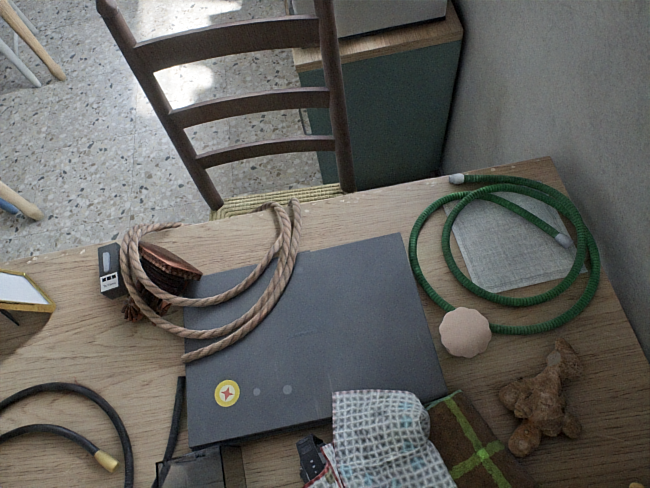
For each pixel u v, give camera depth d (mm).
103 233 1629
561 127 706
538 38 724
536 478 510
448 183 695
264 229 696
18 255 1629
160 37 724
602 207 637
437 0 978
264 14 2067
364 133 1278
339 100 831
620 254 616
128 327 650
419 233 663
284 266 629
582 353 564
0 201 1637
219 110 852
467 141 1184
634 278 596
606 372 551
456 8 1076
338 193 1067
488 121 1009
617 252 622
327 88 814
